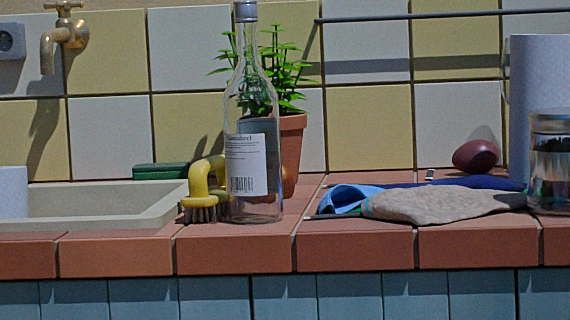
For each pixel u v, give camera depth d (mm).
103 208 2062
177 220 1706
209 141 2183
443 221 1564
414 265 1554
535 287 1549
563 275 1544
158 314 1603
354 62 2143
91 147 2207
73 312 1615
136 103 2190
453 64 2125
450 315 1564
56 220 1676
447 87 2131
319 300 1579
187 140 2187
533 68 1815
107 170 2208
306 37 2146
